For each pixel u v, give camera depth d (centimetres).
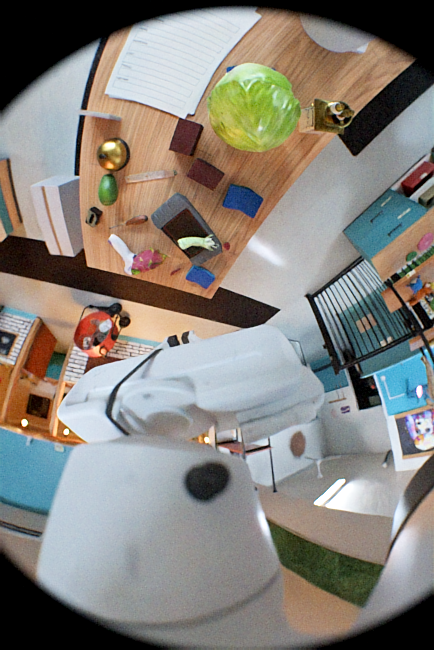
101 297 166.3
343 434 362.0
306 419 7.1
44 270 101.6
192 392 7.9
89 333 154.7
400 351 158.3
